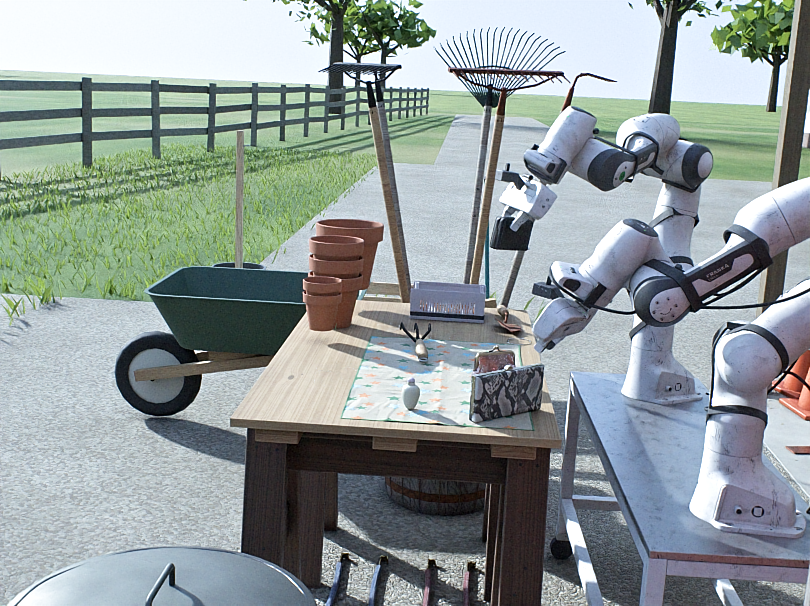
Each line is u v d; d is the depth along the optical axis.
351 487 3.619
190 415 4.304
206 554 1.706
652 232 1.897
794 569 1.860
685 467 2.289
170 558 1.678
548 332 1.921
